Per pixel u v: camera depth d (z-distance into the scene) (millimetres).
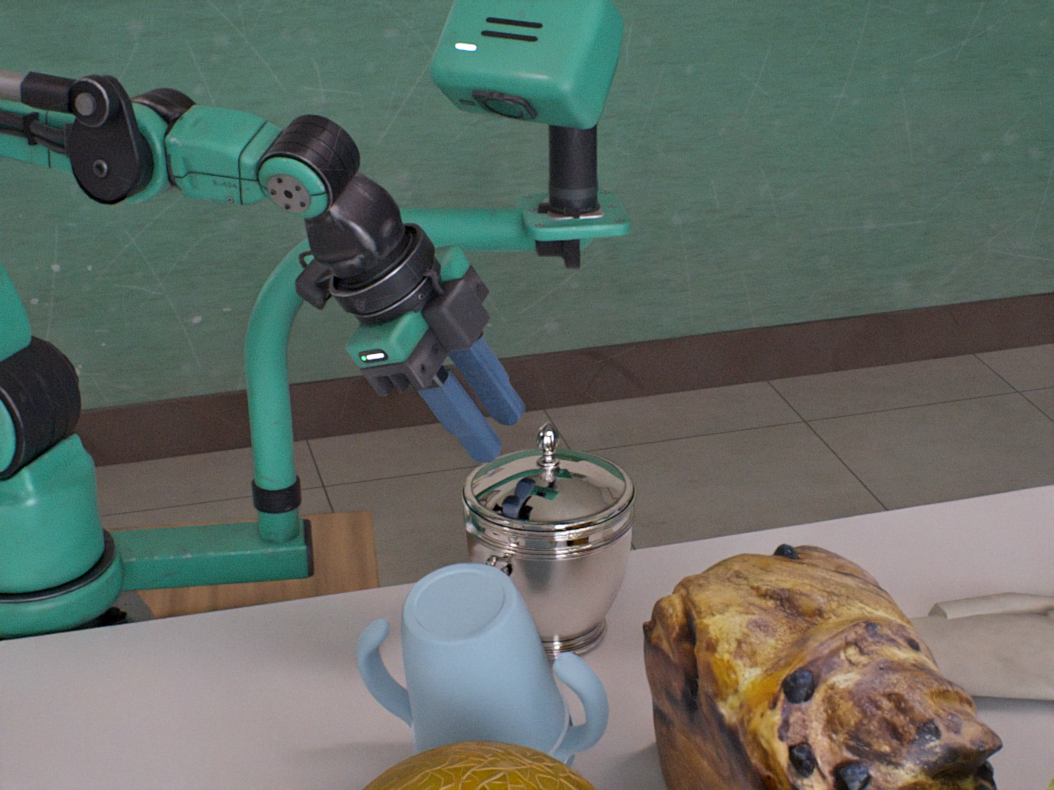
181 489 2852
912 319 3221
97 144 923
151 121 932
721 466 2903
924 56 3028
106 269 2804
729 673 804
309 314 2925
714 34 2913
